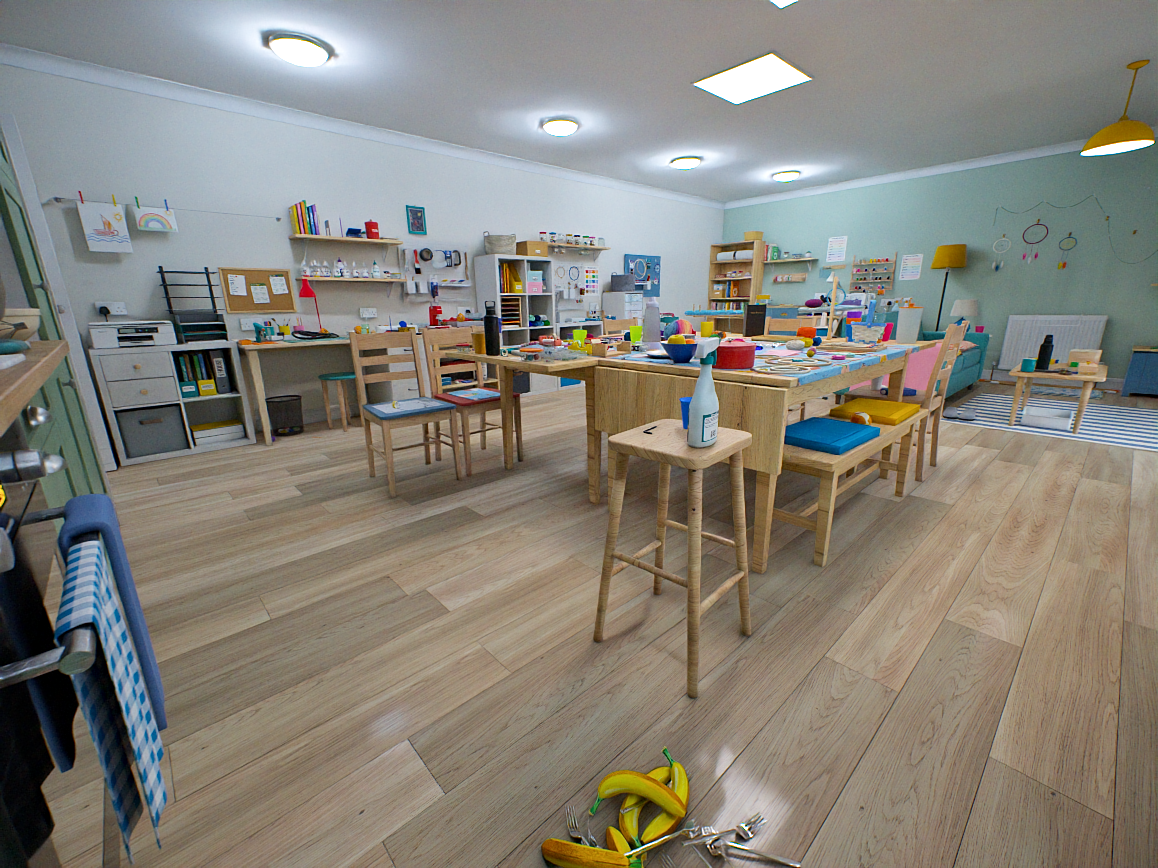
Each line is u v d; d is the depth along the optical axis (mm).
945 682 1342
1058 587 1764
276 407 3849
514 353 2480
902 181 6151
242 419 3804
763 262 7409
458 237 4964
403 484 2849
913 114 4151
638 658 1443
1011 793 1048
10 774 409
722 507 2465
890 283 6429
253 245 3847
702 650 1471
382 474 3021
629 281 6216
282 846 967
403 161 4479
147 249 3451
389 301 4620
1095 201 5037
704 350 1189
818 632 1543
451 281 4916
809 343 2569
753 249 7648
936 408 2935
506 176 5201
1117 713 1243
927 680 1349
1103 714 1240
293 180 3945
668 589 1780
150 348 3247
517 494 2672
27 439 987
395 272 4609
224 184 3665
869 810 1014
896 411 2309
